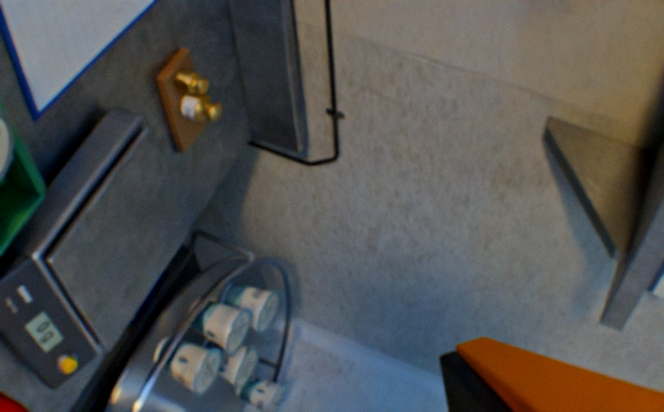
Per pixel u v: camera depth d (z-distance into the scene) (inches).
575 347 52.62
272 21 36.98
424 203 47.76
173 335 40.90
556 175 40.24
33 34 25.25
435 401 66.33
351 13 38.11
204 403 52.71
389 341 65.48
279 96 41.38
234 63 40.31
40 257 26.93
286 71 39.48
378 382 67.73
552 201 41.99
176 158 38.04
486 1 33.63
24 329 28.45
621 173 34.84
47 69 26.60
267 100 42.15
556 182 40.65
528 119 38.08
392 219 50.78
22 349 29.03
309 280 63.34
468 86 38.30
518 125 38.75
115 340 33.13
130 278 32.67
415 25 36.78
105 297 31.21
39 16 25.21
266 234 60.55
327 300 64.73
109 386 44.03
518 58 35.33
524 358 2.67
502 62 36.00
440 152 43.29
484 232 47.19
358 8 37.62
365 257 56.24
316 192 52.48
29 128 27.00
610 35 31.76
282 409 66.70
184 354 42.23
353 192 50.43
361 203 51.00
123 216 30.54
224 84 40.09
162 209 33.36
